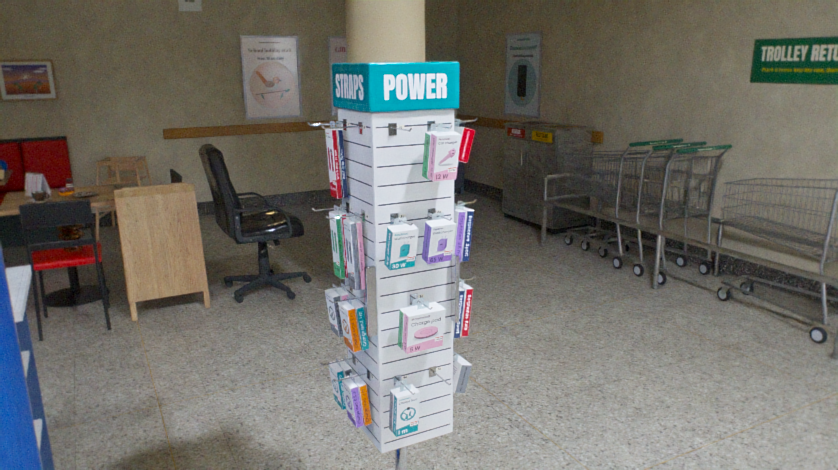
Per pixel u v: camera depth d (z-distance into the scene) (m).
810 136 4.358
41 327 3.934
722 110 4.927
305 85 7.387
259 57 7.071
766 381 3.354
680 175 5.354
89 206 3.885
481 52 7.704
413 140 1.679
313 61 7.367
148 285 4.263
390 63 1.592
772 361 3.575
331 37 7.379
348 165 1.796
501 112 7.499
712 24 4.907
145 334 4.022
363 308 1.767
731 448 2.781
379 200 1.673
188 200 4.372
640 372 3.465
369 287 1.716
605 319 4.178
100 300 4.612
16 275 2.142
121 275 5.155
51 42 6.167
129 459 2.749
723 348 3.741
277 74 7.202
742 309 4.320
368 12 3.569
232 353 3.745
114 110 6.547
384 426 1.845
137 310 4.416
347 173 1.811
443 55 8.104
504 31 7.246
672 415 3.044
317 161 7.661
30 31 6.071
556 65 6.544
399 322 1.758
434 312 1.734
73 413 3.117
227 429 2.967
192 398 3.245
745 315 4.218
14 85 6.089
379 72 1.582
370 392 1.875
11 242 5.993
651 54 5.458
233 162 7.212
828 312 4.253
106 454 2.786
